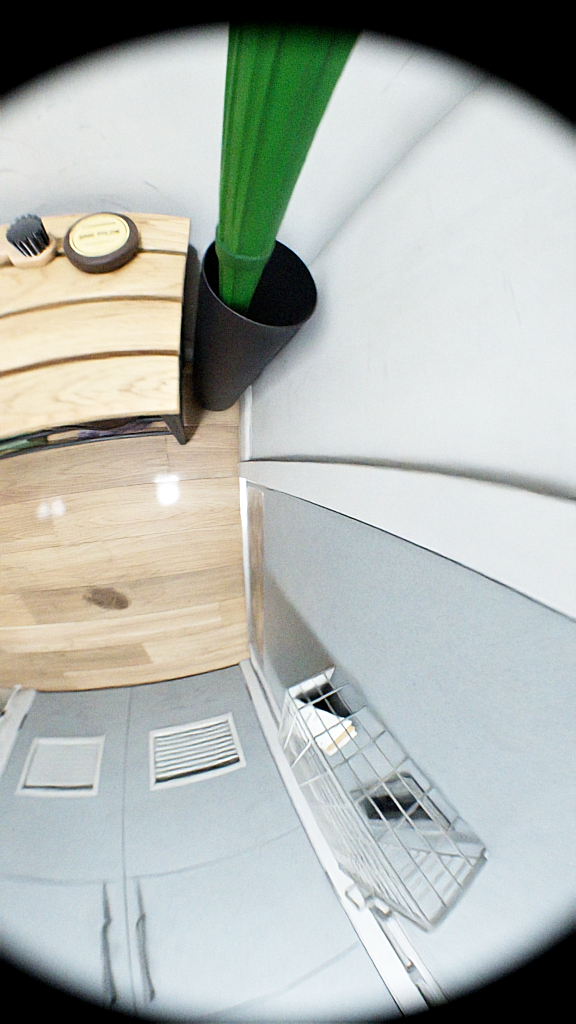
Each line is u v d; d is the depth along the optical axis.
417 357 0.110
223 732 0.645
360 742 0.213
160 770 0.439
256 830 0.279
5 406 0.095
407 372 0.123
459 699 0.099
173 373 0.162
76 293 0.084
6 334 0.067
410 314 0.098
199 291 0.149
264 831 0.276
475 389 0.080
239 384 0.359
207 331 0.201
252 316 0.278
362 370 0.166
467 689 0.095
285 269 0.162
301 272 0.157
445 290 0.066
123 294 0.106
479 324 0.060
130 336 0.129
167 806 0.317
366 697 0.211
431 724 0.117
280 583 0.481
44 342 0.092
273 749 0.562
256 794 0.399
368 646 0.213
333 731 0.251
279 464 0.358
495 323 0.051
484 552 0.086
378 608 0.198
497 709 0.069
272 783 0.440
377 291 0.113
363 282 0.120
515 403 0.061
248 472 0.559
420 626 0.147
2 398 0.091
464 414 0.093
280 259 0.148
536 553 0.057
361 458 0.198
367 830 0.070
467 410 0.090
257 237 0.059
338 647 0.274
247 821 0.307
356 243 0.100
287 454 0.359
